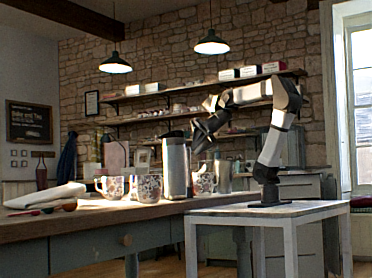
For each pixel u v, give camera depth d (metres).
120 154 5.365
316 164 4.357
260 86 1.472
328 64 4.236
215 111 1.621
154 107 5.327
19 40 5.621
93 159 5.561
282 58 4.545
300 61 4.452
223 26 4.880
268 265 2.385
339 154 4.165
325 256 2.575
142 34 5.437
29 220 0.958
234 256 3.975
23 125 5.592
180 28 5.158
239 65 4.782
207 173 1.723
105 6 5.009
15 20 5.318
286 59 4.525
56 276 3.989
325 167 4.222
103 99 5.426
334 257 2.546
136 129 5.458
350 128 4.519
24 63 5.667
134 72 5.484
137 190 1.403
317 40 4.365
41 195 1.443
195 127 1.567
